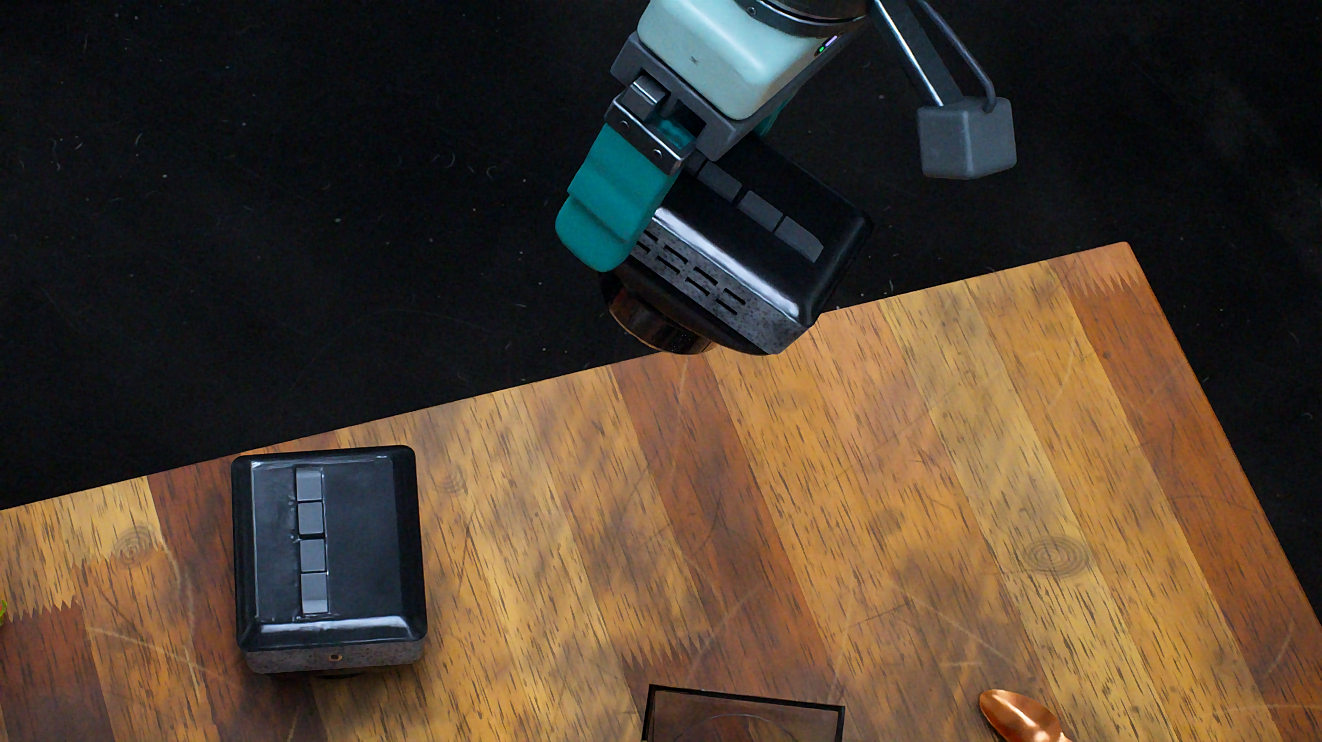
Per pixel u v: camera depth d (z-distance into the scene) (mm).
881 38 2744
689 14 1106
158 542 1430
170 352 2538
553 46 2731
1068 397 1486
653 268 1209
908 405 1482
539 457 1461
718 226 1199
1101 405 1484
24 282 2575
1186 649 1409
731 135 1126
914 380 1490
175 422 2500
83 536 1431
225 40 2728
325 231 2611
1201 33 2756
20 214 2615
